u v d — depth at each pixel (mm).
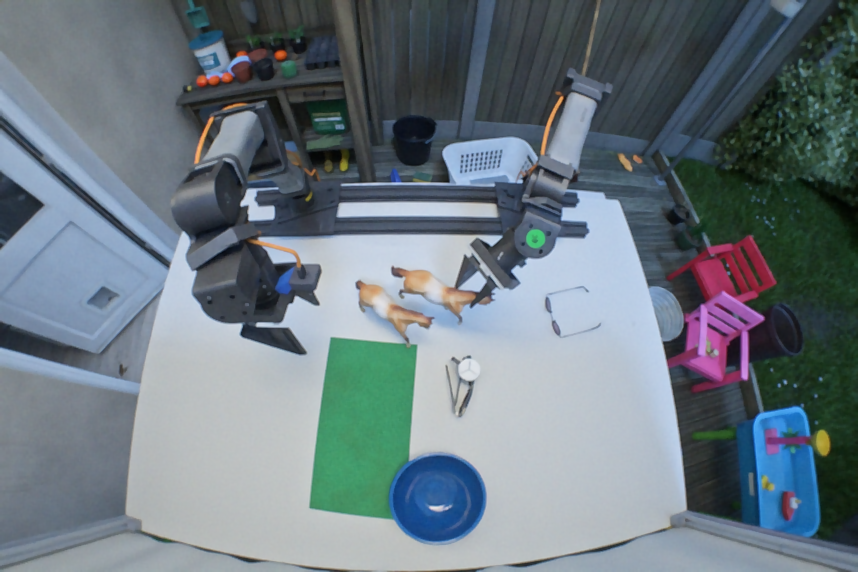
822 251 2139
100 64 808
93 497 756
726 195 2294
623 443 672
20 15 454
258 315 393
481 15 1415
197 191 277
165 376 688
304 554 545
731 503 1237
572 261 883
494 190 931
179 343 728
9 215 1037
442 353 760
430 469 636
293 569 513
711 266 1608
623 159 2288
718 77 1574
